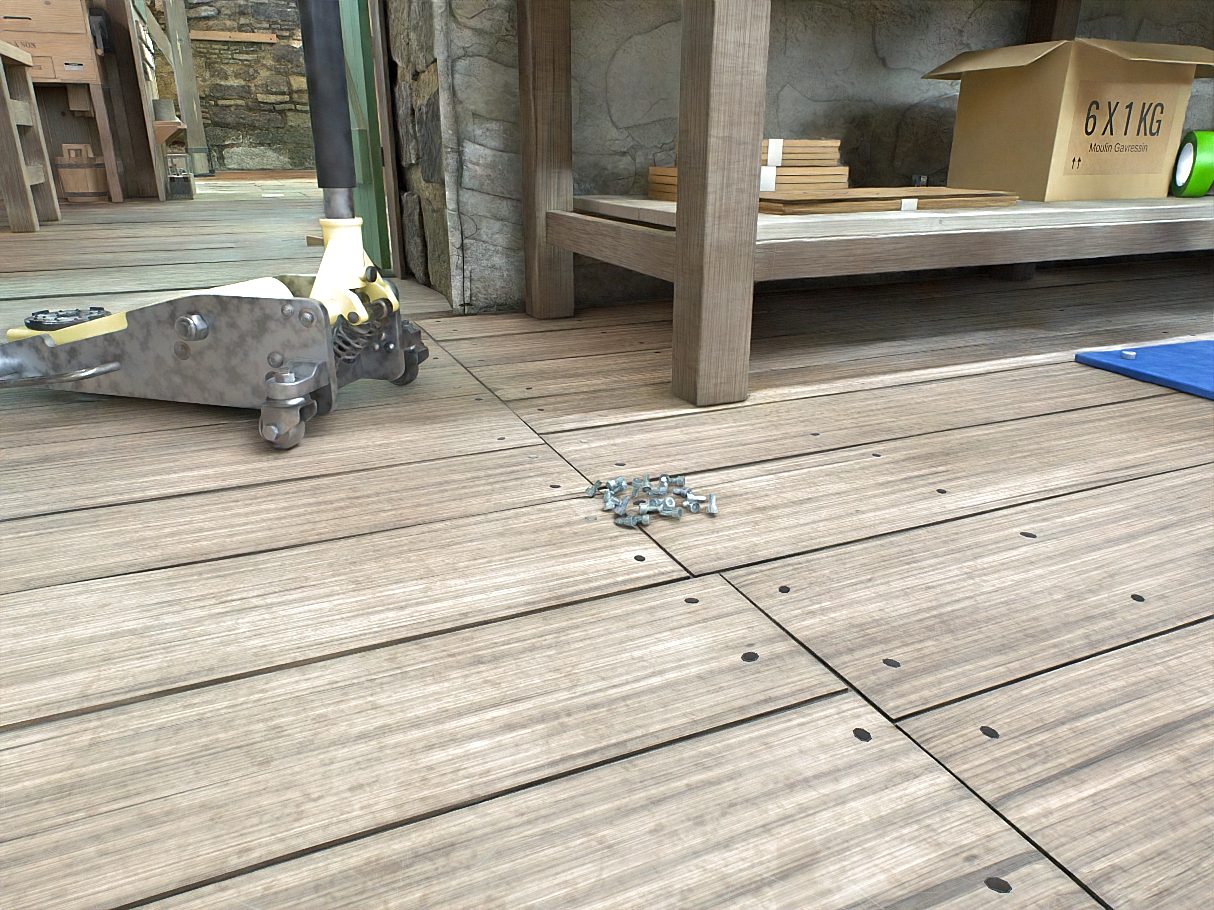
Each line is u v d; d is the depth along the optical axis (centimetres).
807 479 84.3
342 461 88.8
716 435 97.0
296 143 1033.3
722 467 88.1
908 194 127.5
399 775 44.7
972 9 189.5
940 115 194.5
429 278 191.0
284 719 49.2
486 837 40.8
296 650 55.6
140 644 56.2
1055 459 89.7
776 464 88.5
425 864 39.3
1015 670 53.8
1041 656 55.2
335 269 95.3
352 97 209.2
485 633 57.9
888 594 62.8
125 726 48.6
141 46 458.7
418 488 82.0
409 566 66.7
